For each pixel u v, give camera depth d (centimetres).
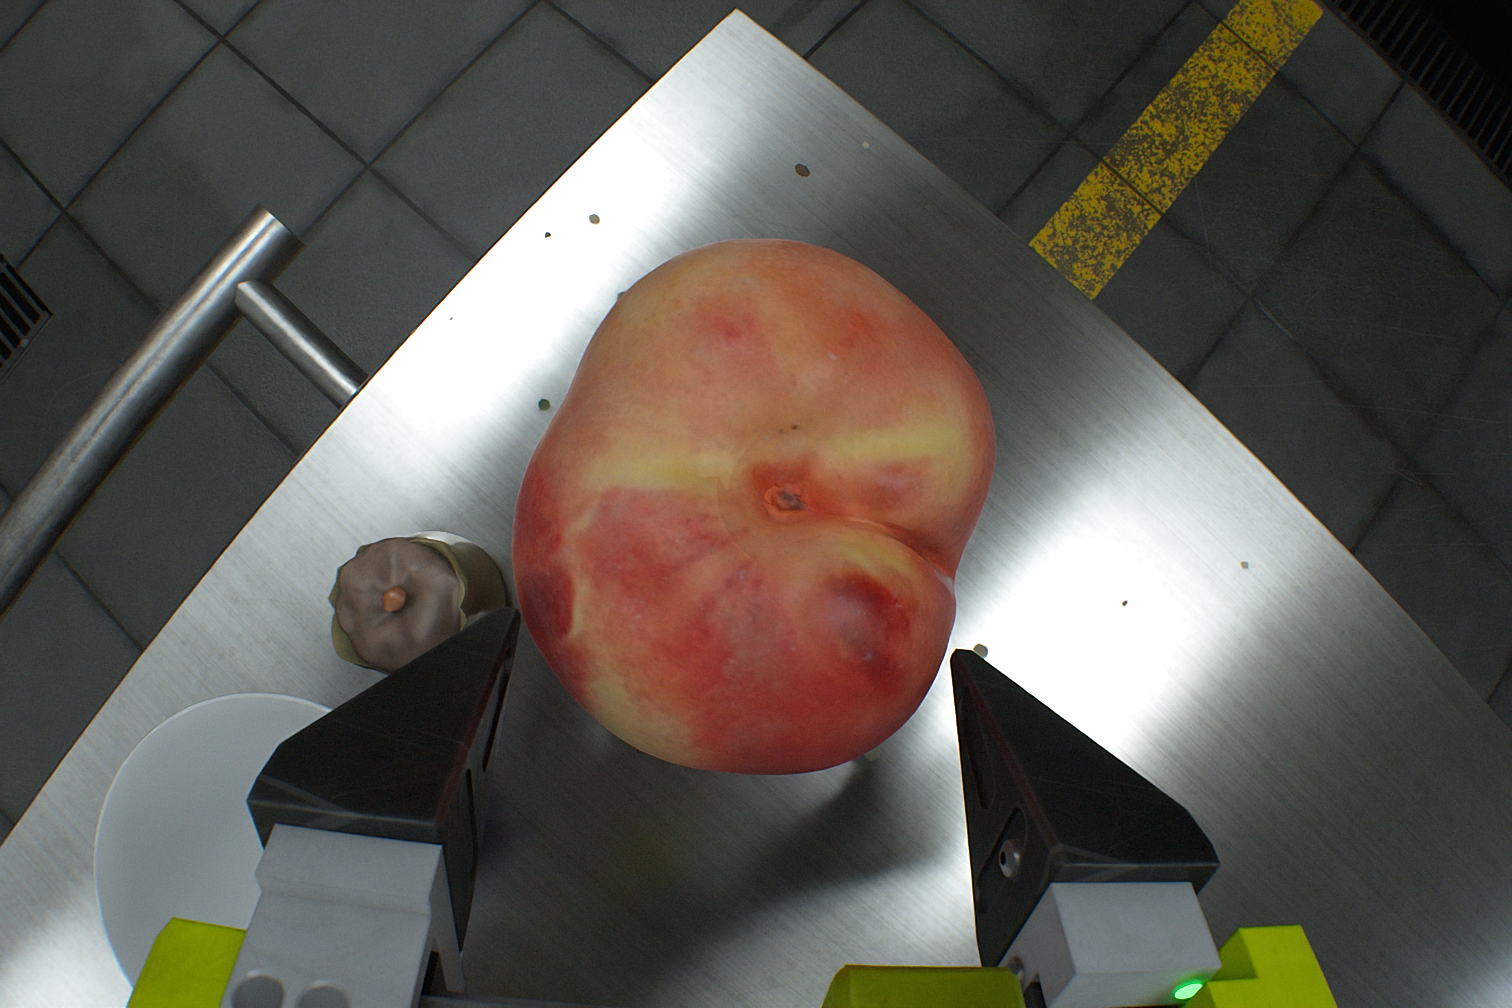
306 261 102.3
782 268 14.5
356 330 101.9
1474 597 103.9
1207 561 21.7
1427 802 21.4
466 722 13.2
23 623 97.9
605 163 21.9
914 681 14.6
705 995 20.5
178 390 23.9
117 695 20.6
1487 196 108.4
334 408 101.1
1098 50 107.5
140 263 101.6
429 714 13.3
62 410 100.0
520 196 103.6
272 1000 9.7
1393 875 21.2
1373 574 103.6
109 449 22.9
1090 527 21.7
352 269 102.4
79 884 20.2
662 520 13.5
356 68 104.3
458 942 12.9
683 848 20.8
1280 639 21.6
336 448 21.2
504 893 20.6
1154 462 21.8
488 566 20.3
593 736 20.9
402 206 103.1
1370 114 108.5
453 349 21.5
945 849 21.0
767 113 22.2
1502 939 21.2
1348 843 21.3
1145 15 108.2
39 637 97.9
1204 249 105.9
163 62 103.7
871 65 106.2
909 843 21.0
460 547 19.9
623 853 20.7
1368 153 108.0
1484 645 103.5
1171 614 21.6
